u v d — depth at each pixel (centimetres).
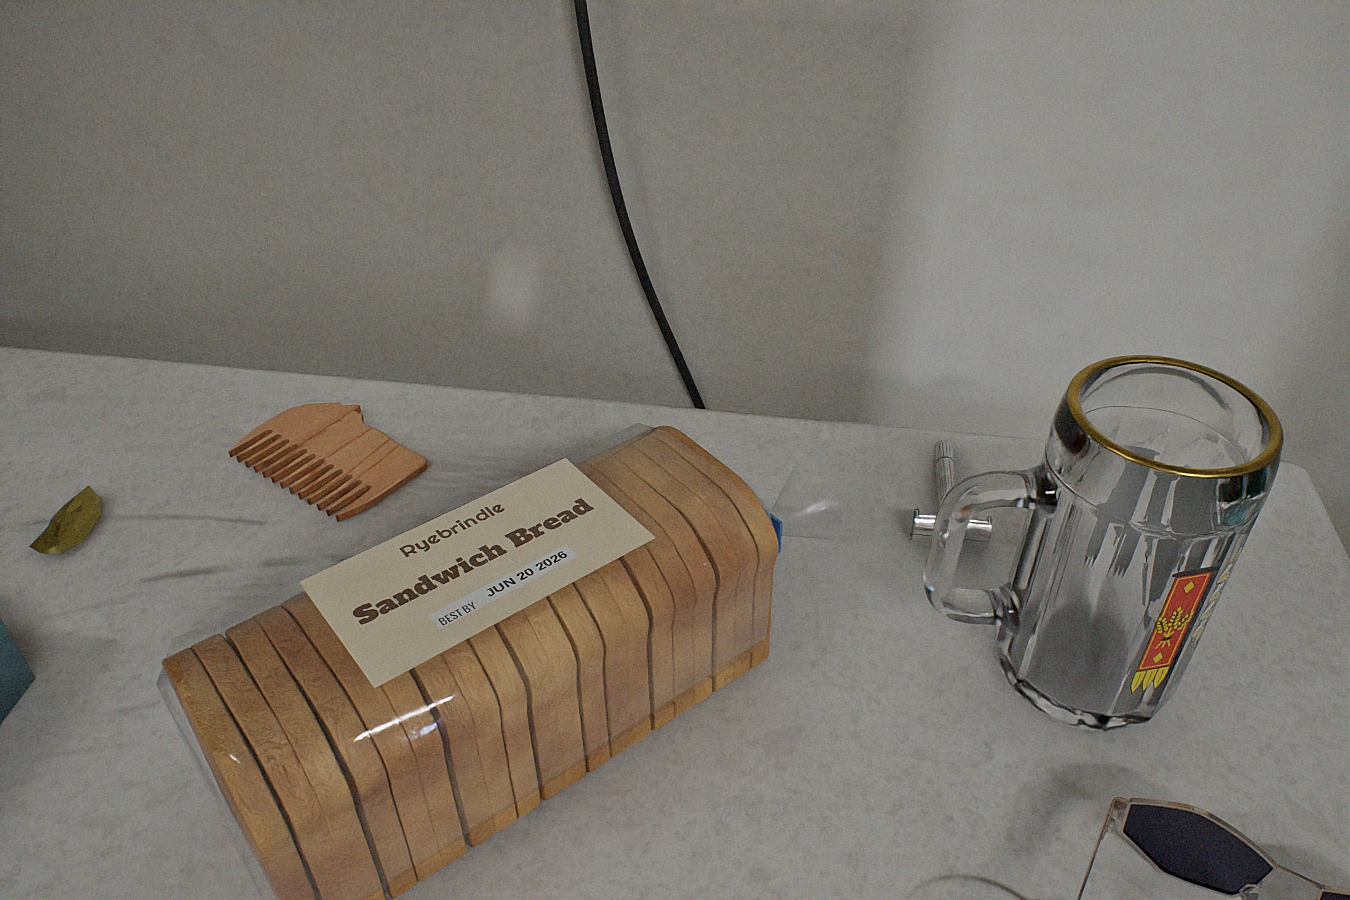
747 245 71.0
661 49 63.7
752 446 68.3
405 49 66.1
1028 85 61.8
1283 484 65.4
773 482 65.6
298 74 68.2
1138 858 46.3
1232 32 58.5
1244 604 57.8
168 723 51.8
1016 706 52.5
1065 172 64.7
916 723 51.7
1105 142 63.2
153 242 78.1
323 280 77.9
